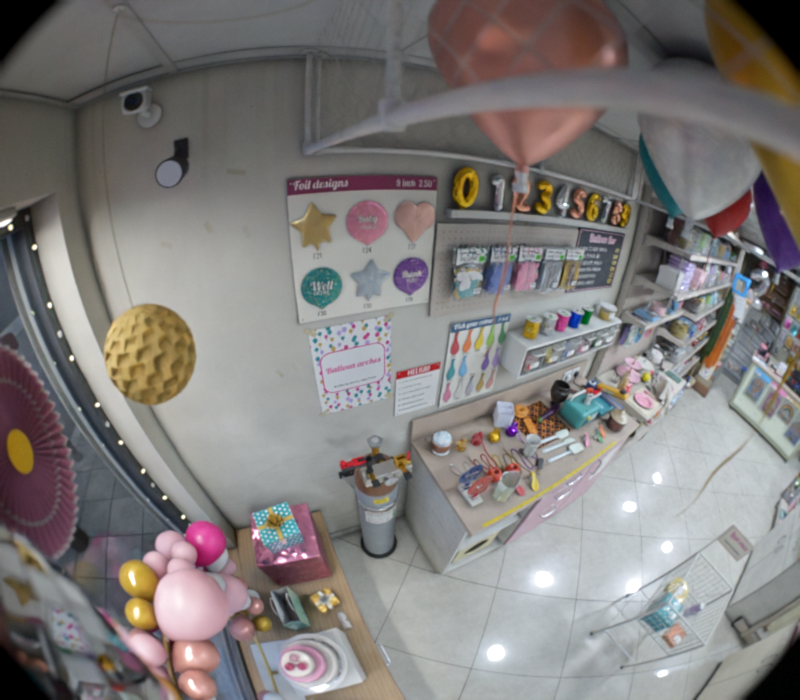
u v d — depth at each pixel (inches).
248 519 57.18
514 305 54.08
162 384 14.84
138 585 16.81
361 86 25.88
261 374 40.97
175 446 40.50
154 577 19.09
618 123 30.97
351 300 40.44
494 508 48.36
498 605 57.91
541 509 61.10
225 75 19.49
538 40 6.78
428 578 65.63
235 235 30.18
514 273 47.43
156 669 10.69
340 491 63.49
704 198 11.43
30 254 14.03
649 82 2.13
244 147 25.27
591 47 6.31
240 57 18.22
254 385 41.38
